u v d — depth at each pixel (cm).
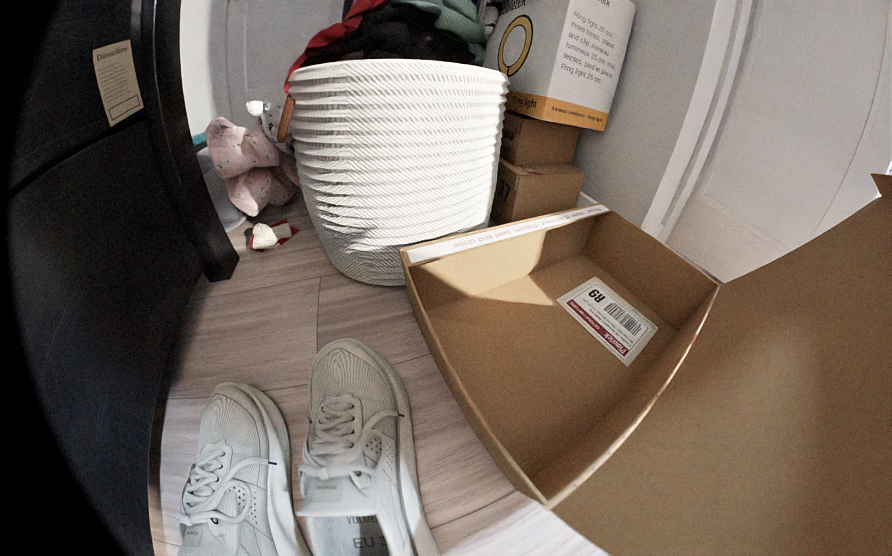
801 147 26.3
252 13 39.5
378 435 11.0
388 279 28.4
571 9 25.0
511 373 24.3
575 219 34.9
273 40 58.4
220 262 17.1
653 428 10.3
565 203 50.3
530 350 27.5
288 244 30.3
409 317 27.7
